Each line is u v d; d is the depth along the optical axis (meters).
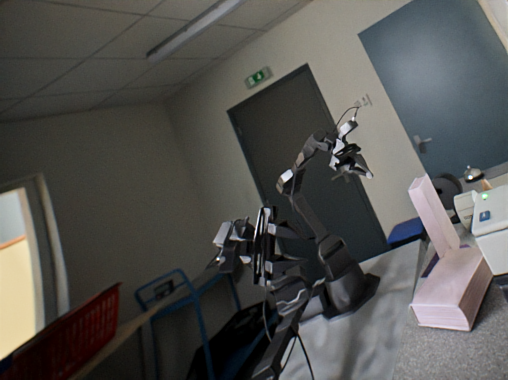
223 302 3.763
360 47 3.226
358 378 0.865
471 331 0.747
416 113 2.839
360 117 3.238
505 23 1.456
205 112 3.954
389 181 3.141
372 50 2.978
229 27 3.121
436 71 2.762
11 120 3.067
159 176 3.764
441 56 2.742
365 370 0.874
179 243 3.635
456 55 2.697
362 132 3.233
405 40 2.856
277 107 3.593
